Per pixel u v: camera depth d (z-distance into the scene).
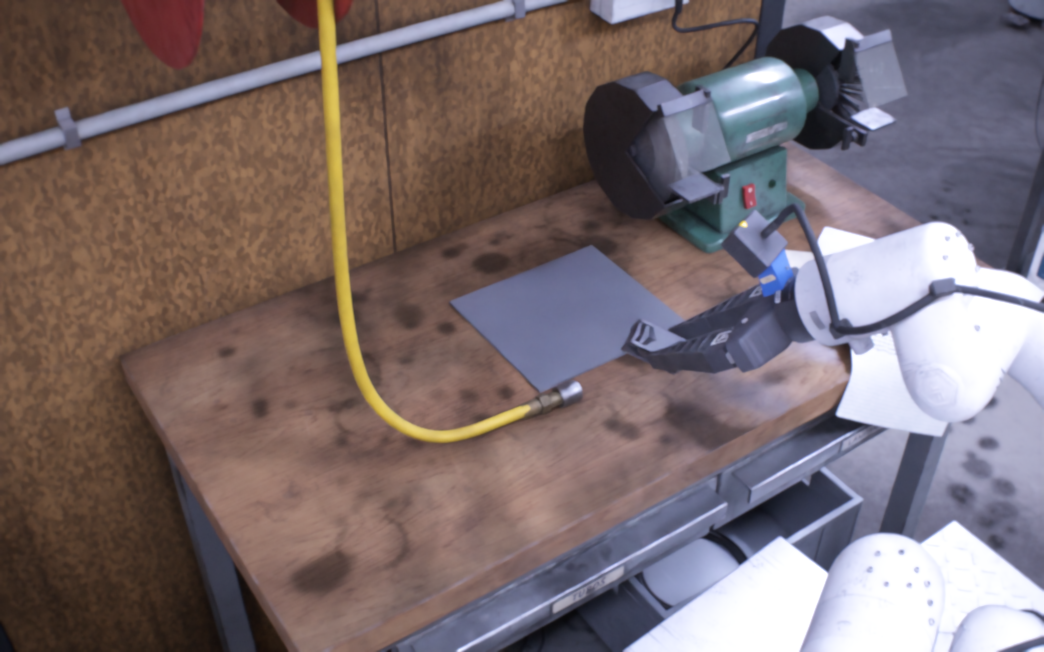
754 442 1.261
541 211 1.566
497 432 1.236
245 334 1.359
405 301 1.410
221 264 1.344
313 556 1.102
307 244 1.402
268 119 1.275
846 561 0.902
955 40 4.090
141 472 1.442
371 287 1.431
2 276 1.187
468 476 1.186
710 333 1.038
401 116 1.379
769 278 0.978
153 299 1.315
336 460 1.201
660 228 1.537
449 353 1.335
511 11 1.360
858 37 1.483
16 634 1.462
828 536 1.780
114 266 1.261
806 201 1.593
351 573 1.086
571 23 1.452
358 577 1.083
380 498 1.161
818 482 1.852
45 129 1.129
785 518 1.967
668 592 1.877
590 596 1.282
